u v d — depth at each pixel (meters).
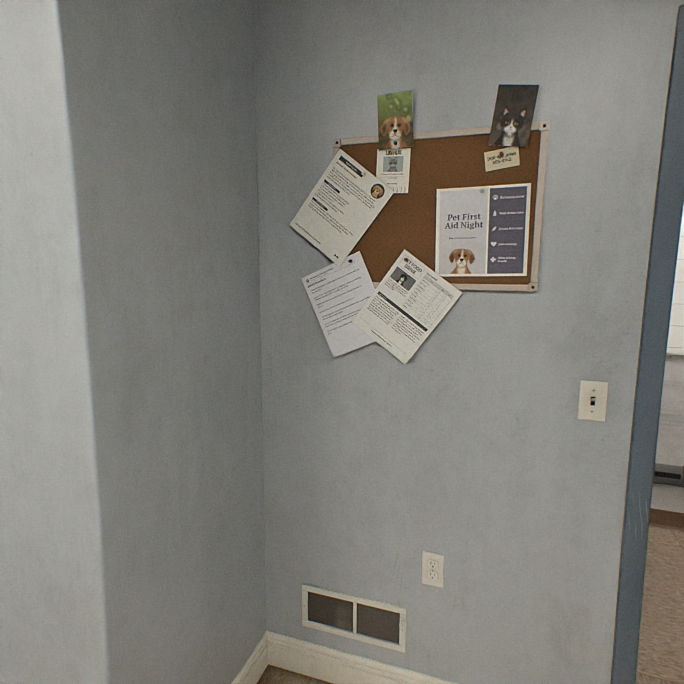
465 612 1.585
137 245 1.106
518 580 1.514
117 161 1.041
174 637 1.320
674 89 1.202
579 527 1.434
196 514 1.379
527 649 1.537
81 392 1.011
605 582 1.434
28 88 0.942
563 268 1.347
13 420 1.086
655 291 1.274
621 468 1.375
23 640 1.178
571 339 1.366
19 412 1.077
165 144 1.178
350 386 1.599
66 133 0.928
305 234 1.552
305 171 1.542
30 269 1.008
